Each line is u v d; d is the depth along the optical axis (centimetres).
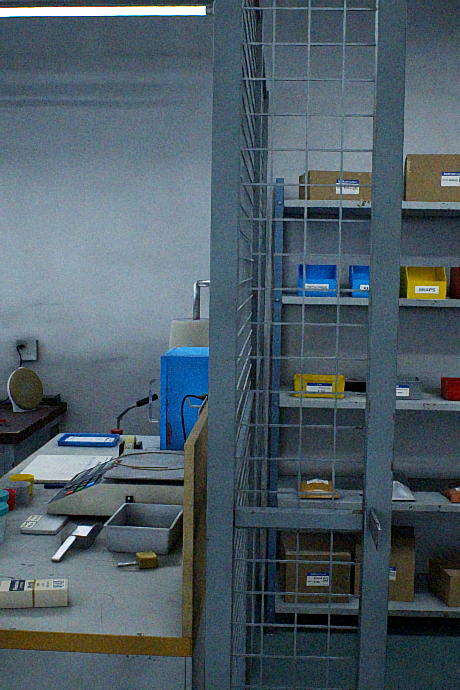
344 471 393.4
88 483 199.6
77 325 394.2
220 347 128.0
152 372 394.2
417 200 345.8
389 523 128.9
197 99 383.2
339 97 380.0
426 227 382.6
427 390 379.0
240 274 178.8
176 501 192.7
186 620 133.8
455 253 382.9
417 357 387.5
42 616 141.2
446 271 383.7
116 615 142.4
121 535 173.2
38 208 390.7
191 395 234.1
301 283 345.7
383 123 124.2
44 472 235.5
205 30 380.5
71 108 386.3
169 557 171.7
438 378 387.8
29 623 138.3
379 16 123.0
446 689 308.0
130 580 158.6
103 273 391.6
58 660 135.4
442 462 390.7
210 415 129.0
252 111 230.2
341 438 392.2
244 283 203.8
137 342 393.4
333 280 344.5
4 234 392.5
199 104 383.3
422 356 387.3
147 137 385.7
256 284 256.8
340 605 354.3
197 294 313.9
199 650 147.5
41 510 202.7
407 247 383.8
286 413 392.6
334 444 130.2
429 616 350.0
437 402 345.0
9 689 136.3
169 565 167.0
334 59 378.7
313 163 382.9
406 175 345.8
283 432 393.3
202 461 146.0
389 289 126.1
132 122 385.5
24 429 329.0
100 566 165.7
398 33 123.1
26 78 386.2
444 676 318.1
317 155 382.5
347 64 378.6
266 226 386.2
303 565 355.4
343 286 386.6
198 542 141.4
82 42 383.7
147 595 151.5
